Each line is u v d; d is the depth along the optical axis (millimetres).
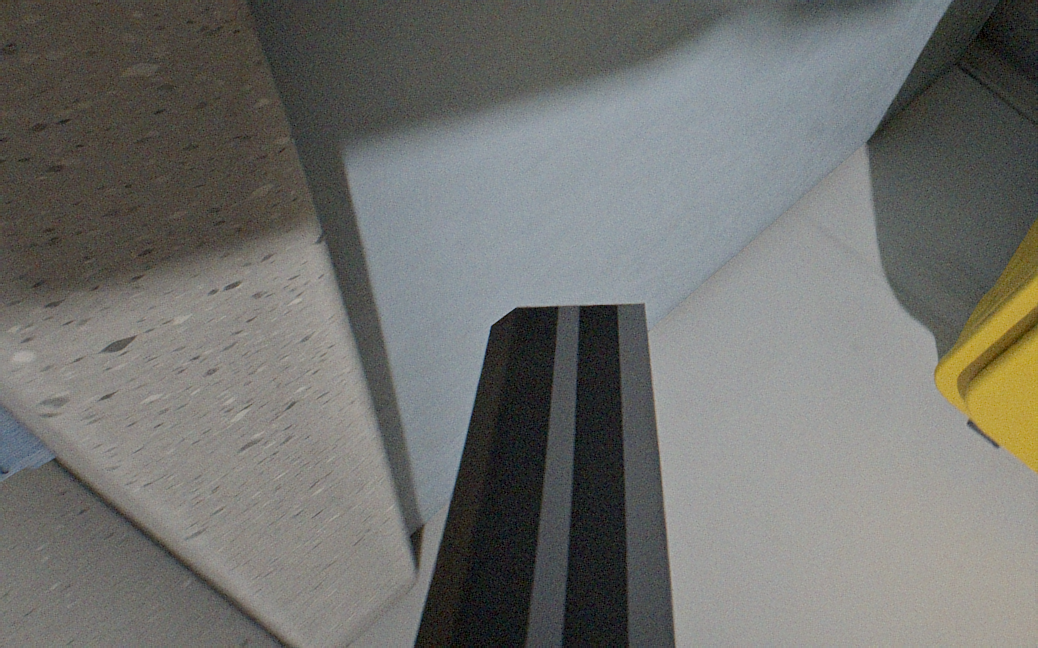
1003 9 998
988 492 541
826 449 501
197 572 319
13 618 286
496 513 50
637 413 62
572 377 64
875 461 513
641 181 297
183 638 305
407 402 254
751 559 430
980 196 792
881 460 516
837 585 444
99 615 299
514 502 51
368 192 165
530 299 281
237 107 105
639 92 243
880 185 723
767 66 335
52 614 293
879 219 688
